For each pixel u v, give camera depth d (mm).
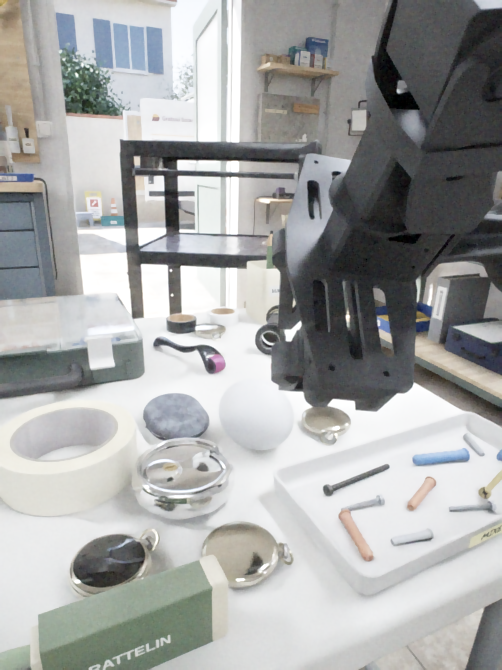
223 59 2776
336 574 286
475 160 147
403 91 180
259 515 334
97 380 522
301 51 2593
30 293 2001
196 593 223
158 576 232
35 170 2396
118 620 208
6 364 475
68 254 2608
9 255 1915
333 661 245
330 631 249
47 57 2250
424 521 327
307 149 1470
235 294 3152
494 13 113
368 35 2887
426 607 269
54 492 318
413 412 487
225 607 235
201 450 370
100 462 328
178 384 535
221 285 3297
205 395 511
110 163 8085
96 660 209
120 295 3588
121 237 6607
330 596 271
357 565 288
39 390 456
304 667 236
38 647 201
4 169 1974
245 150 1492
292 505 325
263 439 381
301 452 412
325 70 2660
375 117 164
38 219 1903
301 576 284
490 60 121
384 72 170
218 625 237
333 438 435
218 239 2020
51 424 393
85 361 509
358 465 388
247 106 2733
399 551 300
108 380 528
